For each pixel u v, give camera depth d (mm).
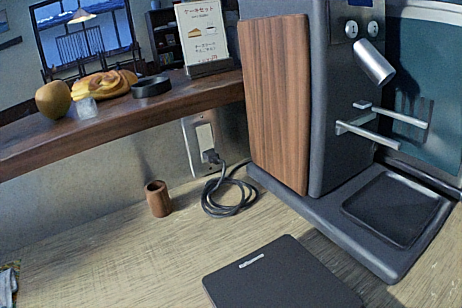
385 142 228
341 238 272
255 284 237
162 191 373
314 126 282
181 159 444
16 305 250
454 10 201
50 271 307
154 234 360
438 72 261
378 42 272
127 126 367
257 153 405
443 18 222
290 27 244
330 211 307
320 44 233
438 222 247
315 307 202
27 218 345
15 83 2729
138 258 322
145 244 344
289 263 252
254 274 247
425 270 225
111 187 401
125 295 271
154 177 432
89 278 295
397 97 338
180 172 453
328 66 244
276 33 267
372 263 234
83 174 370
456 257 222
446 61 243
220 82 440
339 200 322
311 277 232
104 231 376
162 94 425
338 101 272
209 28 497
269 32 276
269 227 342
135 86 457
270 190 390
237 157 502
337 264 269
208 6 478
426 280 214
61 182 356
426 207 269
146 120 378
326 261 276
